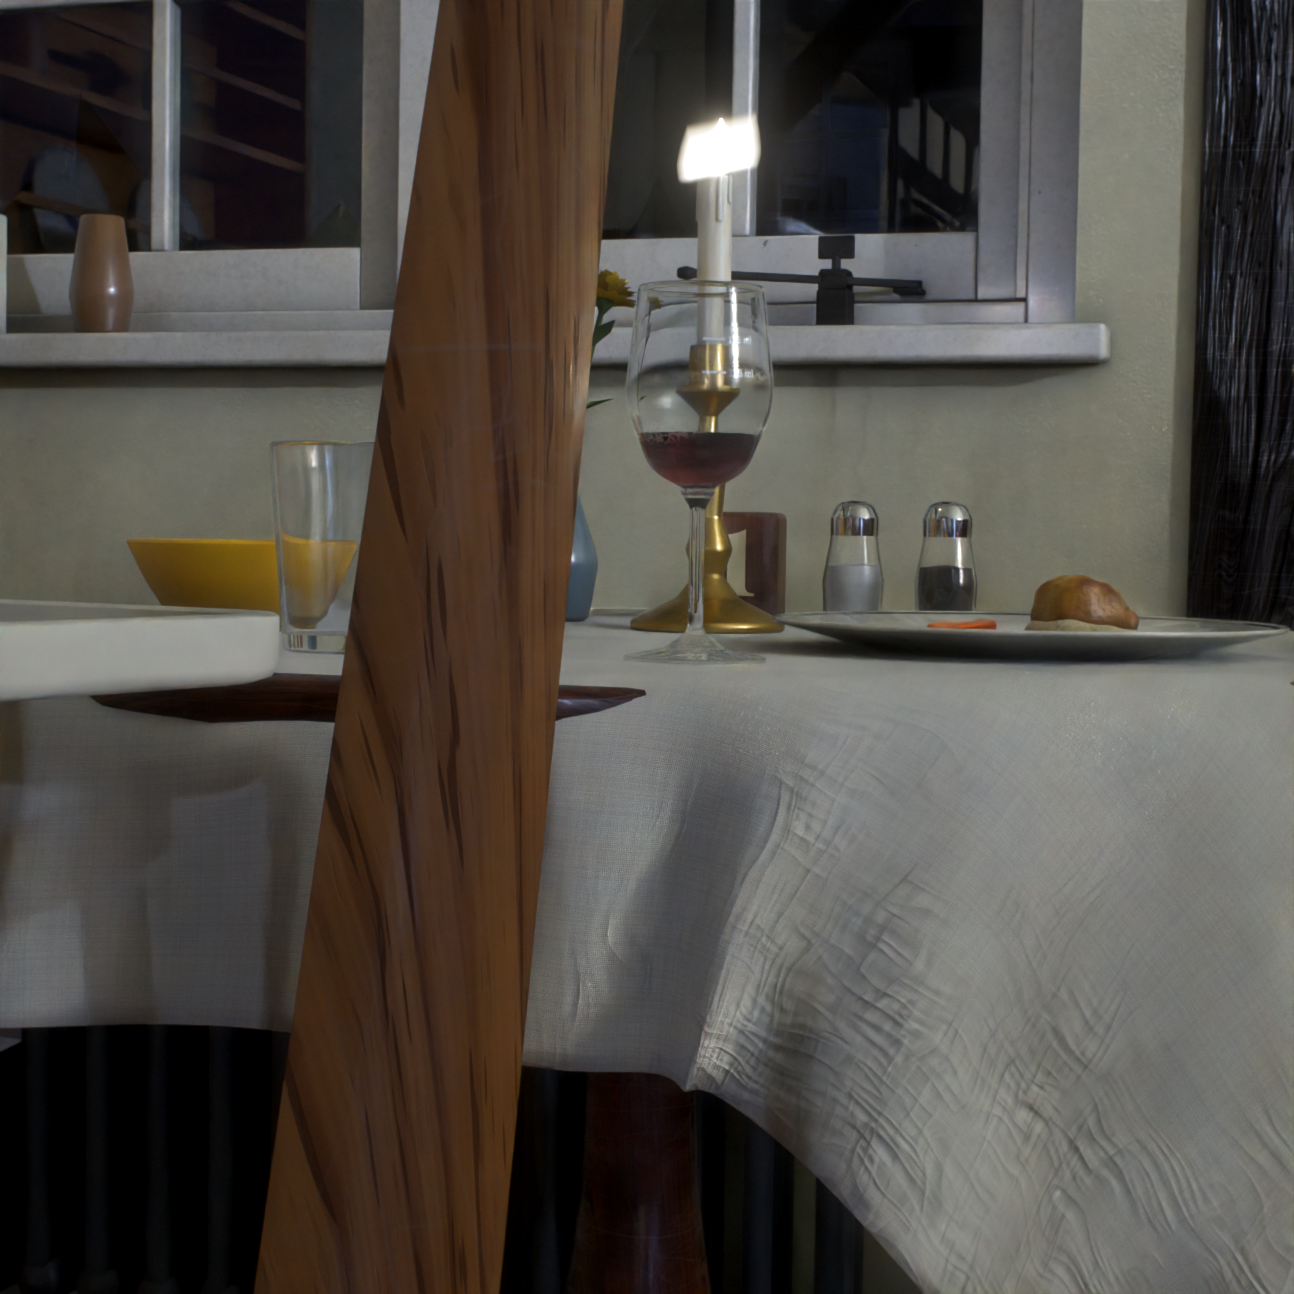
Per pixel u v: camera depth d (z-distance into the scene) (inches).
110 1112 81.99
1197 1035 38.70
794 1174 79.39
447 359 6.47
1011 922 36.95
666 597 79.92
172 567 52.04
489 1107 6.36
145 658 30.04
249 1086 81.72
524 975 6.47
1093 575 75.56
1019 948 37.05
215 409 84.76
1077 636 44.23
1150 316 74.69
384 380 6.61
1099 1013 38.20
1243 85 73.19
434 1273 6.19
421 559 6.40
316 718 37.47
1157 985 38.52
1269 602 73.57
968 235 79.89
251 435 84.37
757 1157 74.55
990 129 79.50
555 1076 76.62
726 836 36.33
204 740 38.19
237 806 37.90
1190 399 74.42
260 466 84.31
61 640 28.80
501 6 6.61
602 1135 52.89
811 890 36.68
